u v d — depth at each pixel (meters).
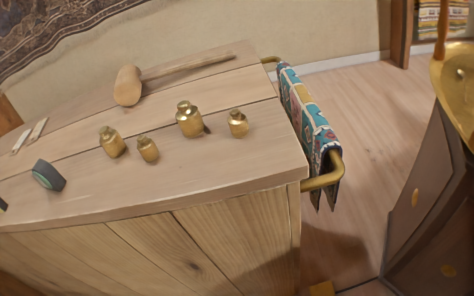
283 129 0.382
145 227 0.396
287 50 1.858
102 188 0.393
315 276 0.949
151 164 0.403
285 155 0.346
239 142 0.387
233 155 0.371
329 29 1.740
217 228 0.413
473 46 0.451
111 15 1.480
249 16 1.655
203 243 0.449
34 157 0.543
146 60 1.812
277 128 0.387
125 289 0.661
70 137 0.548
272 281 0.678
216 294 0.726
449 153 0.398
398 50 1.720
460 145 0.321
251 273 0.598
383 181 1.158
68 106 0.693
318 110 0.458
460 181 0.330
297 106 0.502
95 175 0.421
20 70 1.612
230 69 0.556
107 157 0.448
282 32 1.753
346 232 1.045
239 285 0.669
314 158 0.467
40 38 1.484
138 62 1.814
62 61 1.691
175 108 0.499
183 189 0.350
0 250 0.498
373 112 1.514
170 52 1.793
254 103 0.445
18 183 0.484
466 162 0.286
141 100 0.564
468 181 0.311
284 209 0.393
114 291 0.683
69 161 0.477
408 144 1.256
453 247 0.389
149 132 0.466
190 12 1.599
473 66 0.414
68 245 0.443
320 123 0.430
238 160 0.362
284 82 0.572
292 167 0.329
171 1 1.486
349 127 1.484
